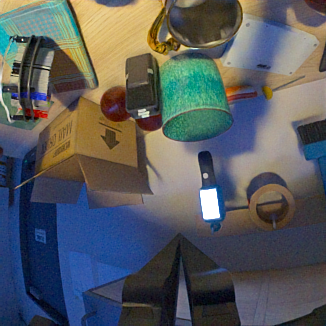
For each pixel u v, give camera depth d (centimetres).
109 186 39.0
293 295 23.4
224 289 6.7
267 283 31.8
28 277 133.9
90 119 44.5
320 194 35.7
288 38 25.4
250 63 33.3
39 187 57.3
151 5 22.6
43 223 125.8
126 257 65.9
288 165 42.5
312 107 40.4
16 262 145.4
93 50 30.2
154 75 31.5
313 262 33.6
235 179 50.1
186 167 59.4
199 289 6.9
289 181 41.7
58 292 102.9
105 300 33.1
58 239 96.1
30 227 142.4
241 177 49.2
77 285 80.1
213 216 43.8
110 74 37.6
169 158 63.6
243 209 45.5
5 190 155.0
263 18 23.6
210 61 33.6
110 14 23.3
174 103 32.0
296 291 24.3
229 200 49.9
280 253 39.2
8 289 145.6
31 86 22.6
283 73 35.6
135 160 56.1
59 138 45.4
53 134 48.8
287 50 28.5
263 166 46.3
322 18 20.6
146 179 67.3
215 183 46.2
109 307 31.2
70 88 37.7
